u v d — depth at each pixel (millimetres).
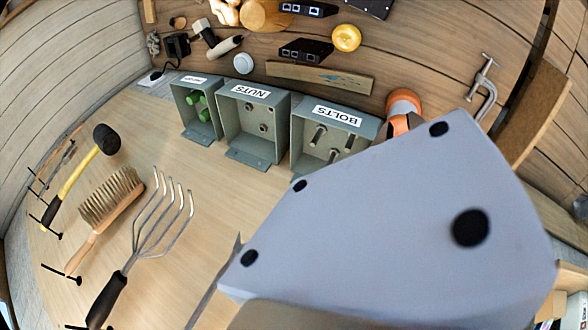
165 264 248
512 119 309
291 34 459
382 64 421
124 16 492
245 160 389
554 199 314
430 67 368
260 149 411
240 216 317
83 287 171
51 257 170
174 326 187
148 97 563
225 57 590
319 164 392
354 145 343
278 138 346
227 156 399
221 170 376
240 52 556
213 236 291
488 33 237
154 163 377
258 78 604
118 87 639
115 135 318
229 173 372
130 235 266
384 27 356
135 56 657
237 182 360
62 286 147
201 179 359
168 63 716
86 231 245
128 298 194
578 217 215
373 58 420
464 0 223
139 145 411
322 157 398
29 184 262
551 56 150
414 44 351
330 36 425
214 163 386
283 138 367
